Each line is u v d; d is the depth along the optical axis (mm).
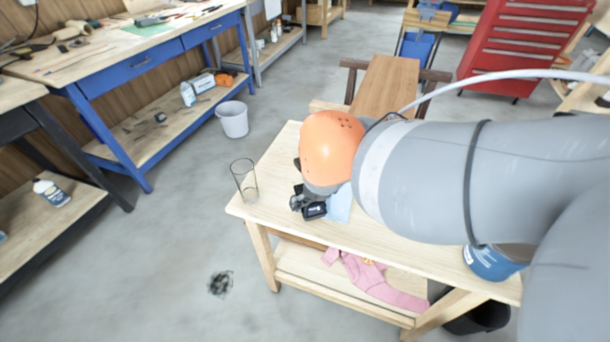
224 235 1540
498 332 1187
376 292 1085
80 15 1599
